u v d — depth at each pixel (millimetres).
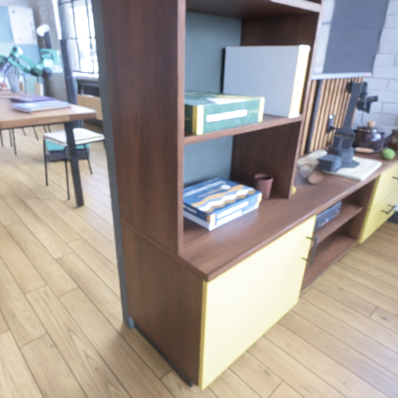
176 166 780
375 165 1648
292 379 1145
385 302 1521
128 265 1162
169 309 1019
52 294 1525
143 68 769
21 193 2622
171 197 834
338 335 1332
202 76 1153
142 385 1112
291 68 1001
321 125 1928
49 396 1070
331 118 1954
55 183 2841
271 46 1028
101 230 2094
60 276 1650
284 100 1050
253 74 1104
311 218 1180
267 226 1053
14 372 1148
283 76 1028
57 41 5552
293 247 1151
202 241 959
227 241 962
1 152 3697
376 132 1878
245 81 1136
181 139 754
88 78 4628
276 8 930
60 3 5264
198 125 782
